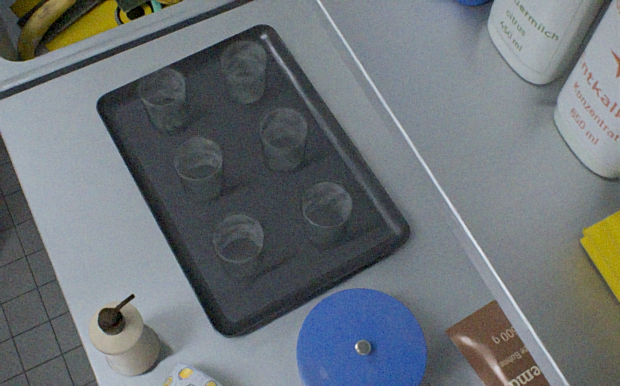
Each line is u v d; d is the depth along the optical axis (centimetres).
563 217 55.7
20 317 199.4
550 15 53.8
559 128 58.5
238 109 121.9
